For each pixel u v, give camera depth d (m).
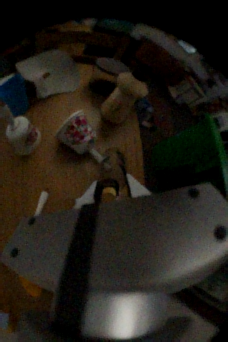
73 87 0.191
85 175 0.230
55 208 0.216
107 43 0.117
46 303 0.212
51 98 0.187
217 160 0.379
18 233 0.057
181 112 1.439
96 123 0.228
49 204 0.211
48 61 0.094
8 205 0.182
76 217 0.053
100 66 0.127
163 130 1.225
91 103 0.219
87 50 0.647
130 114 0.253
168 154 0.881
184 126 1.442
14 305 0.162
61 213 0.059
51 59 0.092
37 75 0.110
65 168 0.217
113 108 0.185
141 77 0.096
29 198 0.197
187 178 0.777
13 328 0.090
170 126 1.280
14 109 0.132
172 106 1.335
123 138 0.250
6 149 0.169
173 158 0.829
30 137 0.158
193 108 1.548
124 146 0.252
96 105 0.224
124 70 0.144
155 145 1.184
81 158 0.225
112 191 0.101
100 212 0.050
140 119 0.950
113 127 0.241
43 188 0.206
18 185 0.188
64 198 0.220
